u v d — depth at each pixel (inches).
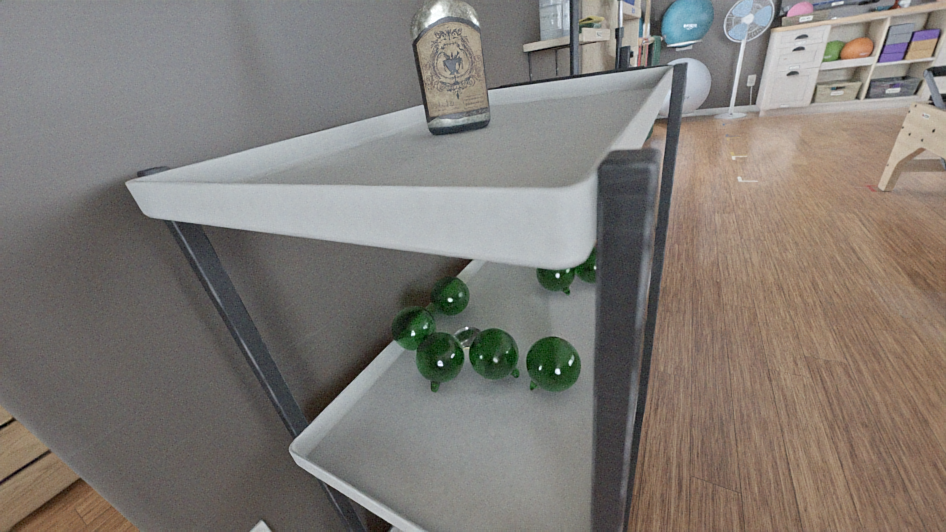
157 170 12.83
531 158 11.35
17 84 11.13
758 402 39.03
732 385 41.37
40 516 39.72
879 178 84.48
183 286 15.59
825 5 138.39
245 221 9.10
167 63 14.25
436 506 16.16
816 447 34.10
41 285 12.03
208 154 15.84
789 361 43.11
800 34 139.31
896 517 28.60
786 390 39.80
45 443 12.85
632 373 6.43
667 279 61.49
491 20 36.16
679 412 39.37
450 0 15.89
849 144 108.74
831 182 86.48
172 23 14.25
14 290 11.54
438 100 17.61
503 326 26.66
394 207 6.28
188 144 15.16
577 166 9.76
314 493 23.22
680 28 152.67
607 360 6.55
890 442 33.53
